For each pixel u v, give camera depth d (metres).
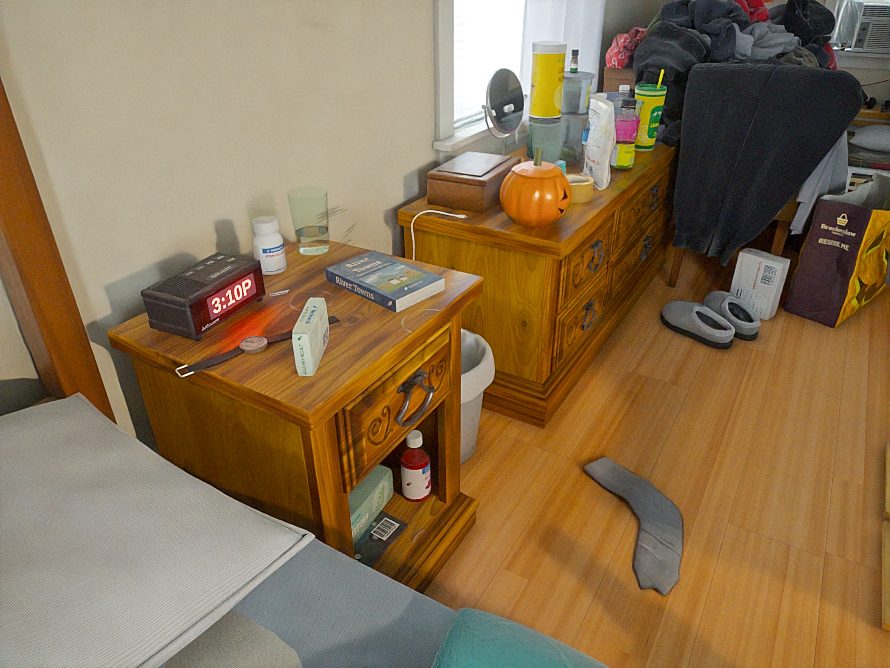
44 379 0.964
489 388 1.718
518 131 2.116
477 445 1.632
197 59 1.087
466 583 1.268
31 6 0.852
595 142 1.737
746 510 1.435
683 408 1.766
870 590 1.251
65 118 0.926
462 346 1.587
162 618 0.536
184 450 1.039
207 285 0.922
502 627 0.591
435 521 1.273
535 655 0.561
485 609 1.217
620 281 2.031
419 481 1.268
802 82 1.879
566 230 1.487
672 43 2.250
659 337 2.102
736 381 1.879
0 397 0.946
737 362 1.969
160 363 0.903
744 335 2.076
